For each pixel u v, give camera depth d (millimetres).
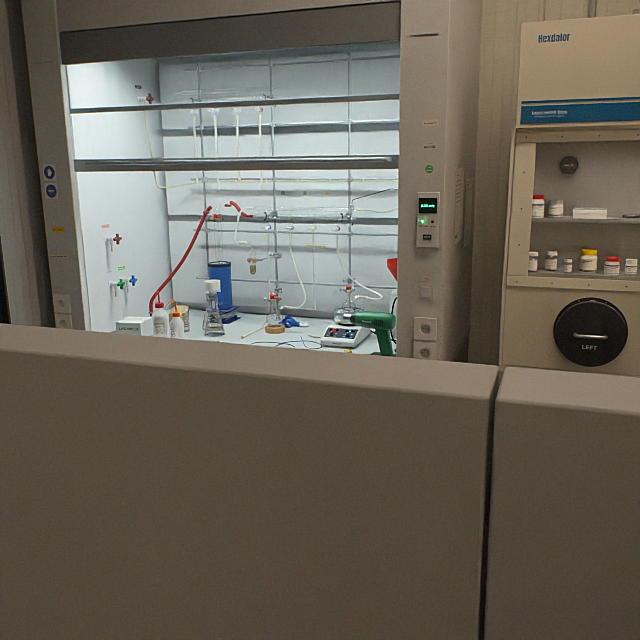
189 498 288
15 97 2972
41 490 316
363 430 253
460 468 243
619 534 229
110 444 296
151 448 289
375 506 258
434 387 245
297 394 259
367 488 258
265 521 277
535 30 2316
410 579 260
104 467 300
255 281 3576
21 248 3062
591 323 2359
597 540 232
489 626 253
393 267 3100
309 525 270
